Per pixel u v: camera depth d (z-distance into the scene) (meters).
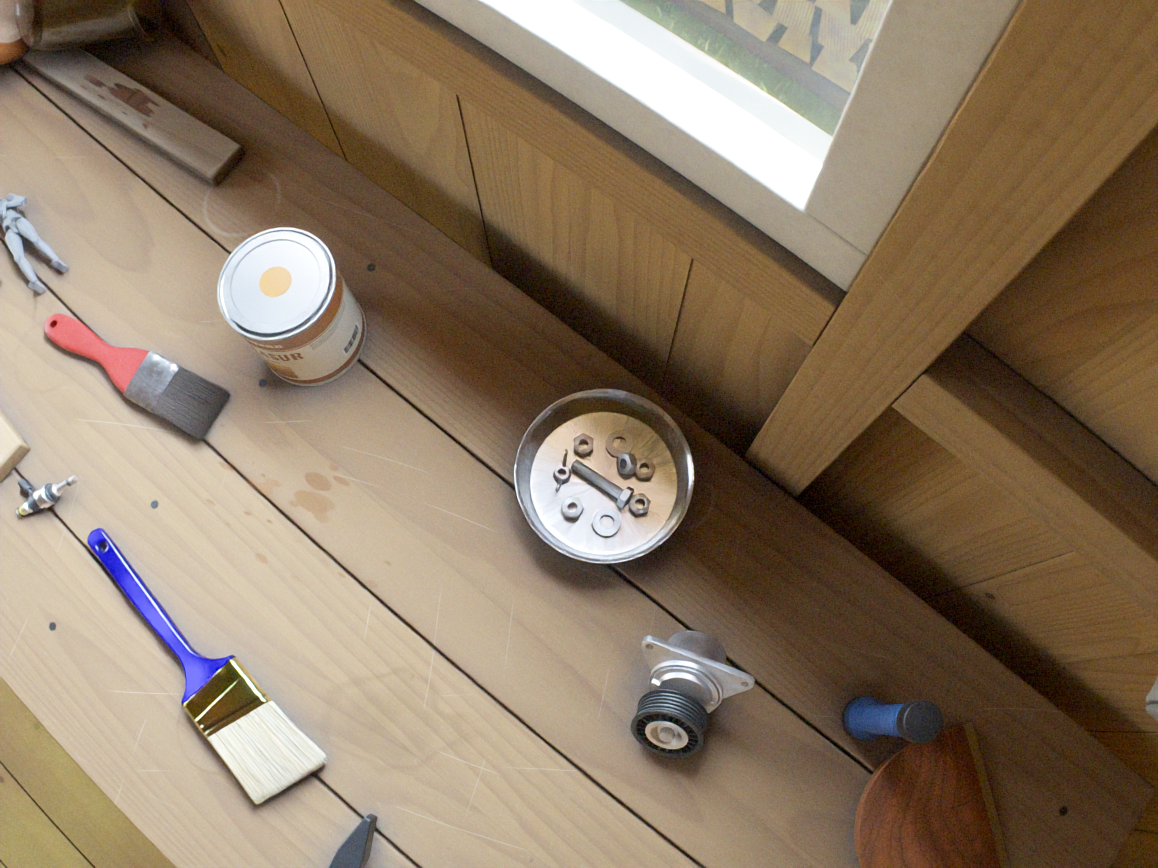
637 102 0.495
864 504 0.825
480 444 0.818
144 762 0.740
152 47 0.942
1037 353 0.472
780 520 0.800
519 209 0.824
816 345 0.558
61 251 0.872
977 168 0.341
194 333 0.846
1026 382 0.496
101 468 0.810
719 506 0.803
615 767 0.744
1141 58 0.246
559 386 0.832
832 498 0.870
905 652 0.769
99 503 0.801
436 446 0.817
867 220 0.441
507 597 0.781
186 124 0.891
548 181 0.733
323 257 0.737
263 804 0.732
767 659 0.768
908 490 0.737
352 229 0.875
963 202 0.363
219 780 0.737
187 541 0.793
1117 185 0.342
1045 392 0.496
